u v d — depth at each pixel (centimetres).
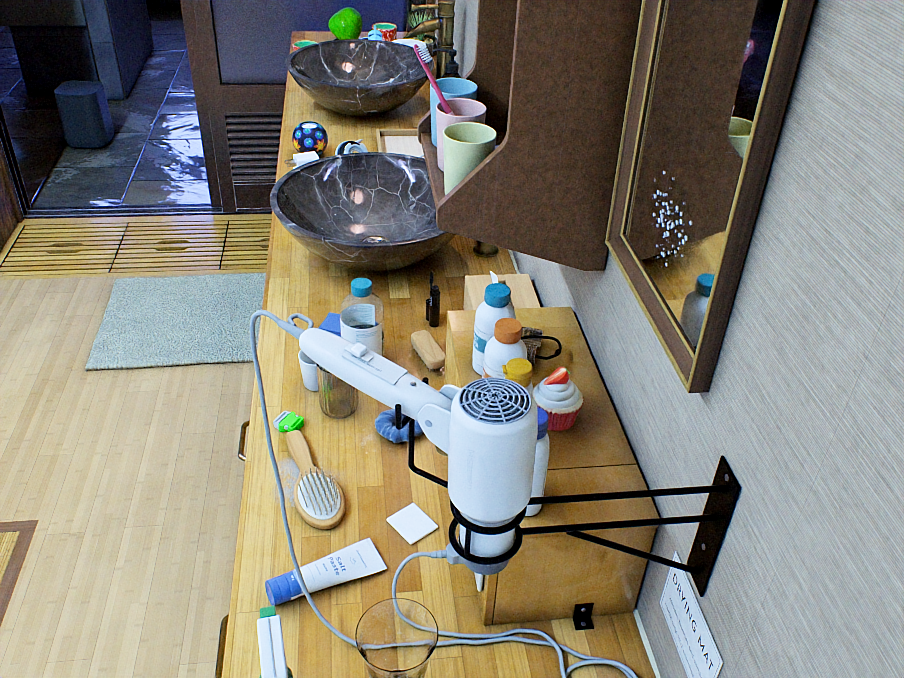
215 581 200.4
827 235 62.0
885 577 56.8
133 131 411.8
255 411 136.9
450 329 126.7
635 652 103.9
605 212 110.1
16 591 195.7
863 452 58.7
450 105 117.4
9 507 216.1
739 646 79.4
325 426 134.7
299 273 171.4
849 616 61.2
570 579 102.5
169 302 292.4
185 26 305.8
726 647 82.2
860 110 57.4
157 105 440.5
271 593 105.4
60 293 295.6
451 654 102.6
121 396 252.8
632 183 100.2
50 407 247.5
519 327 104.5
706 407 84.5
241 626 104.5
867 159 56.9
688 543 90.6
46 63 438.2
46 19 421.8
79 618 190.7
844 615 61.8
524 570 100.3
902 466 54.5
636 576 103.9
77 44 434.5
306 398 140.0
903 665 55.3
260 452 129.3
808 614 66.8
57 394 252.3
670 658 97.4
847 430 60.5
